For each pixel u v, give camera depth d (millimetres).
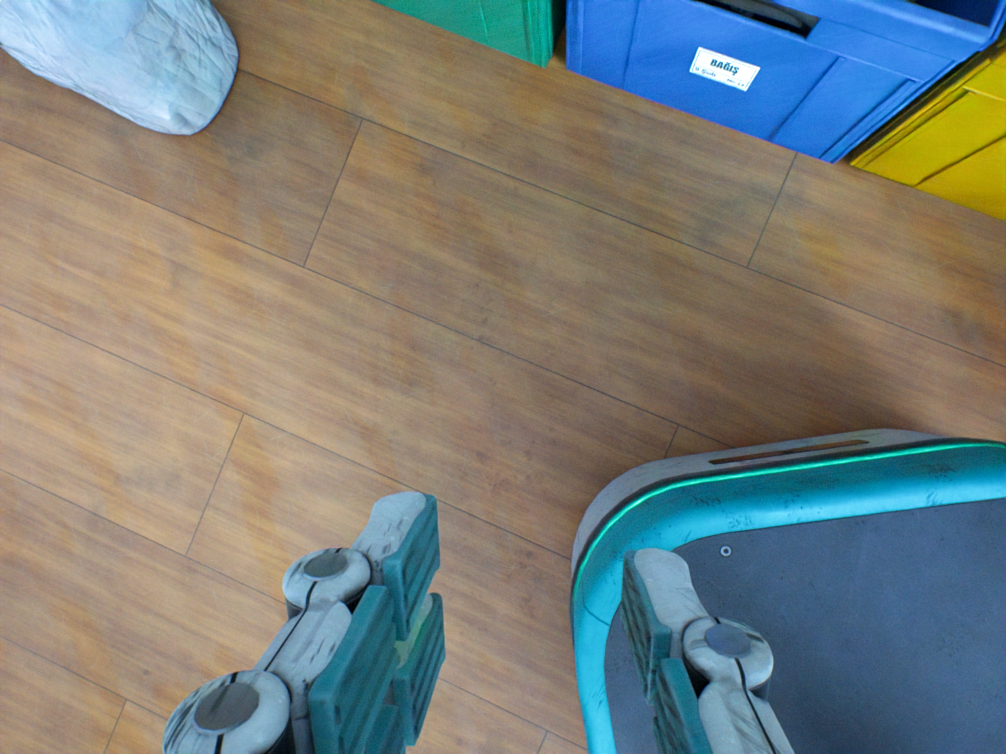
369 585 102
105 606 732
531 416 681
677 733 91
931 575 393
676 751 94
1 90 749
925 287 640
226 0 721
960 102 482
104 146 736
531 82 683
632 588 123
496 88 687
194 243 723
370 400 701
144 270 730
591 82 676
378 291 700
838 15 433
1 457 747
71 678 736
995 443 475
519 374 683
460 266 691
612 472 672
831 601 399
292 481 710
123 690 730
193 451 722
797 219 653
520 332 683
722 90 589
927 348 639
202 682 720
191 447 722
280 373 712
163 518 726
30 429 744
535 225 682
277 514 711
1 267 748
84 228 738
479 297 688
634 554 131
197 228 723
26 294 745
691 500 434
